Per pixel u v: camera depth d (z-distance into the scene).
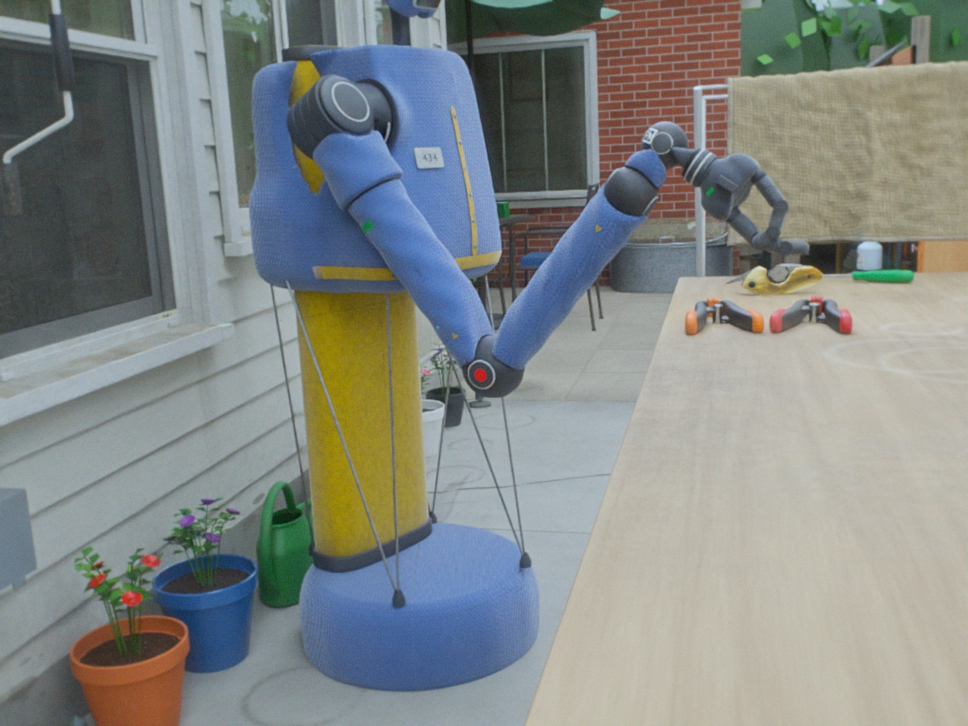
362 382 2.222
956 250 3.249
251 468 2.783
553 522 3.005
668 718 0.391
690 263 7.684
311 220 2.026
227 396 2.648
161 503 2.348
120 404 2.176
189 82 2.409
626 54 7.953
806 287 1.490
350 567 2.256
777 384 0.932
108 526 2.132
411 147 1.981
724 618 0.472
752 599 0.491
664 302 7.297
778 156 1.799
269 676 2.172
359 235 1.959
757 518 0.598
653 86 7.954
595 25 7.963
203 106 2.536
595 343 5.835
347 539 2.250
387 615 2.072
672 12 7.809
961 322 1.200
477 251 2.114
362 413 2.232
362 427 2.236
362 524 2.267
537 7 6.515
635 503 0.633
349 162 1.835
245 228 2.782
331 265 2.026
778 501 0.625
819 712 0.391
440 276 1.845
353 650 2.095
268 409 2.890
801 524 0.585
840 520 0.588
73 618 2.031
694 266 7.685
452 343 1.854
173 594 2.132
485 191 2.167
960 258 3.249
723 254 7.774
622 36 7.932
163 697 1.916
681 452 0.736
